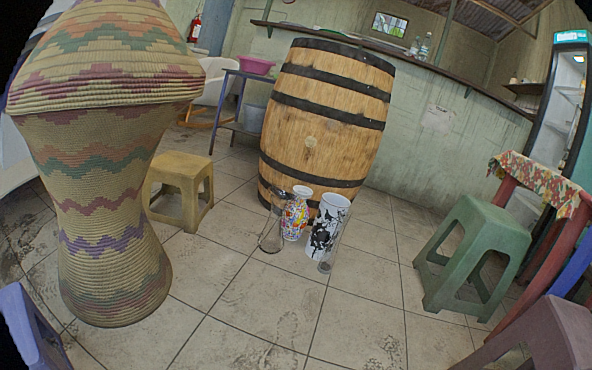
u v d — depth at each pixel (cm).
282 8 387.6
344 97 101.7
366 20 370.8
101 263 49.1
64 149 30.6
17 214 61.9
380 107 111.5
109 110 30.0
